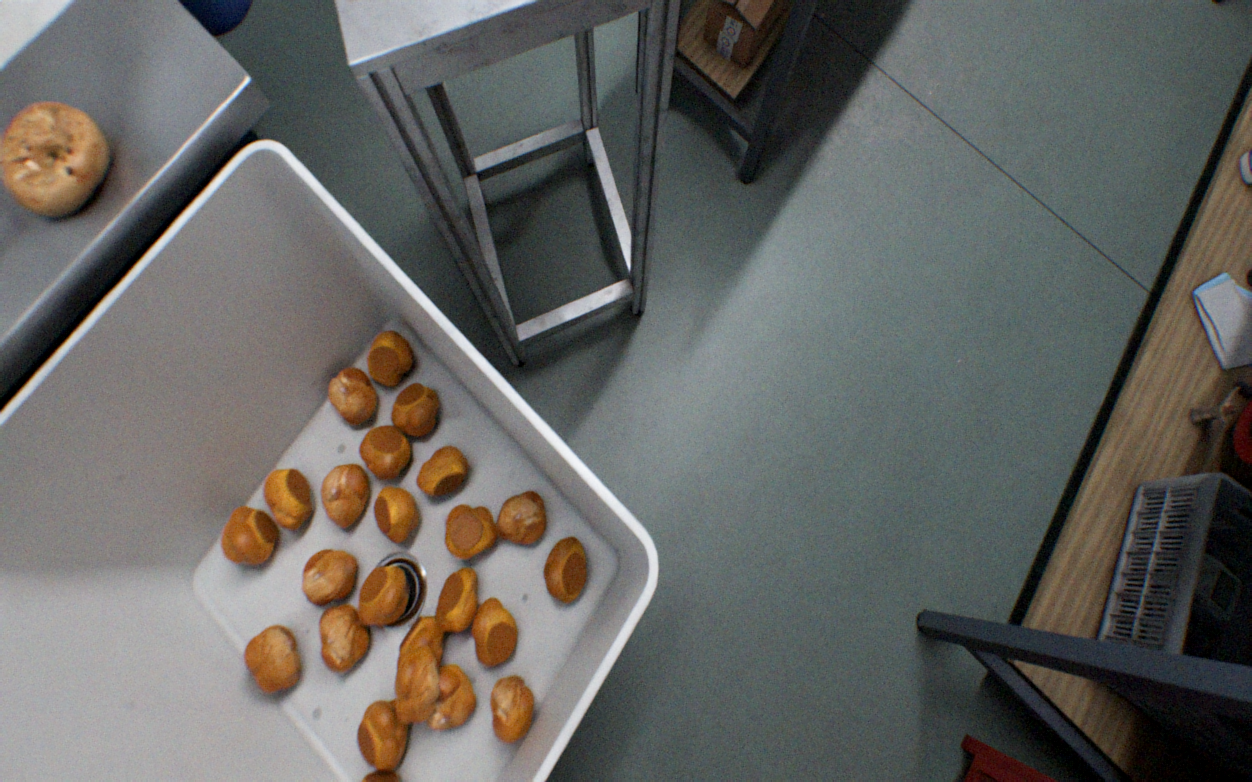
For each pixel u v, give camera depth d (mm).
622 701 1195
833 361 1380
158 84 483
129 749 492
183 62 488
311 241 602
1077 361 1400
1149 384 1221
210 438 620
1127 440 1191
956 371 1384
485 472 746
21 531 492
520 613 709
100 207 456
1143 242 1480
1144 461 1182
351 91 1508
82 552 555
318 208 567
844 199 1481
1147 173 1528
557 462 514
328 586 666
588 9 570
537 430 454
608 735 1180
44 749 440
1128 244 1477
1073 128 1553
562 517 736
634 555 528
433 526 729
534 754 468
